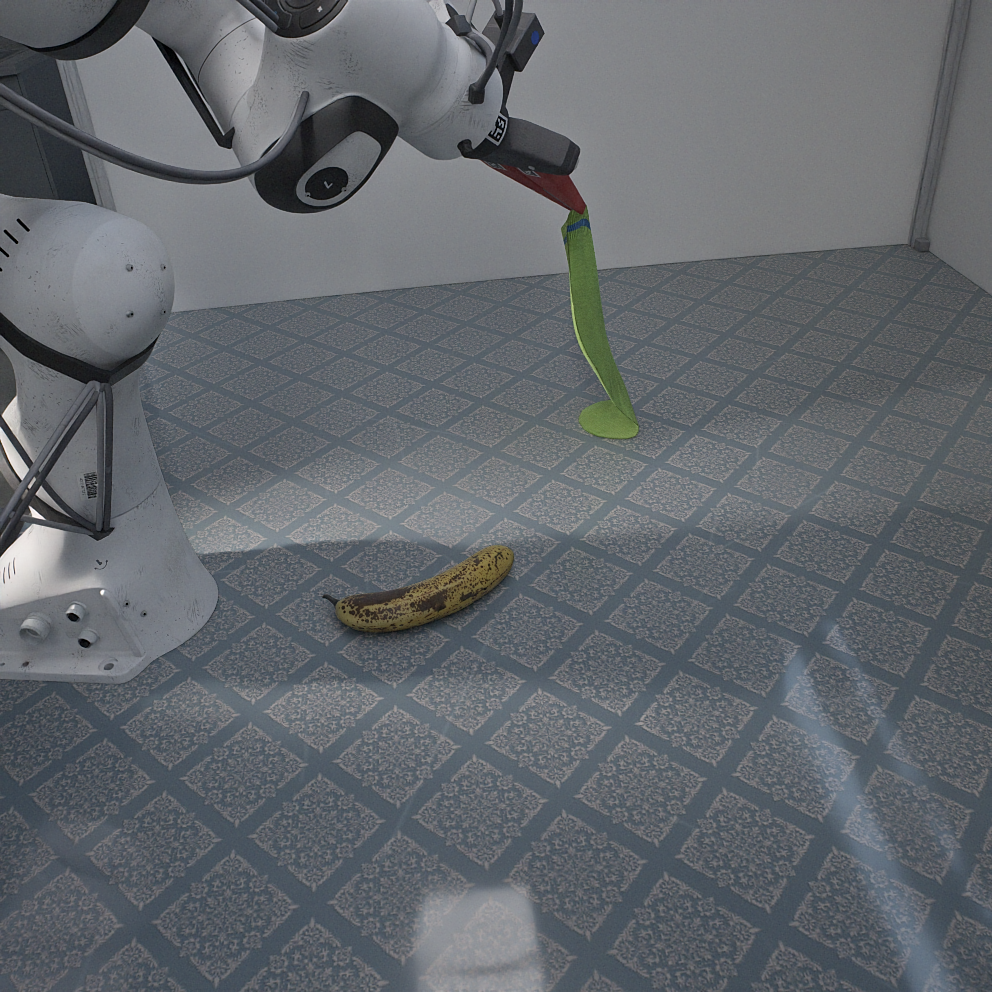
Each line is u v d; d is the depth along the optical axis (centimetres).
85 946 57.0
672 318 129.5
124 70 121.2
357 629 79.0
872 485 93.6
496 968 54.7
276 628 81.0
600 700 72.0
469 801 64.9
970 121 130.2
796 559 84.7
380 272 142.2
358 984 54.3
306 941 56.8
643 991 53.0
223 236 136.1
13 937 57.6
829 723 68.7
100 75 121.2
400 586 84.8
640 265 146.3
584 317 92.7
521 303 136.7
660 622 78.9
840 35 128.8
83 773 68.6
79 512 70.7
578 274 91.2
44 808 66.0
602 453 101.5
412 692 73.8
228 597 84.8
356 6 54.9
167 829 64.1
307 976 54.9
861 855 59.4
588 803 64.2
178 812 65.3
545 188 82.7
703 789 64.5
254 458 104.8
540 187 83.8
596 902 57.9
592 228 141.9
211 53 64.1
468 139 68.0
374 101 61.0
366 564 87.7
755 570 83.8
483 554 82.7
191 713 73.2
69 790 67.3
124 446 70.4
